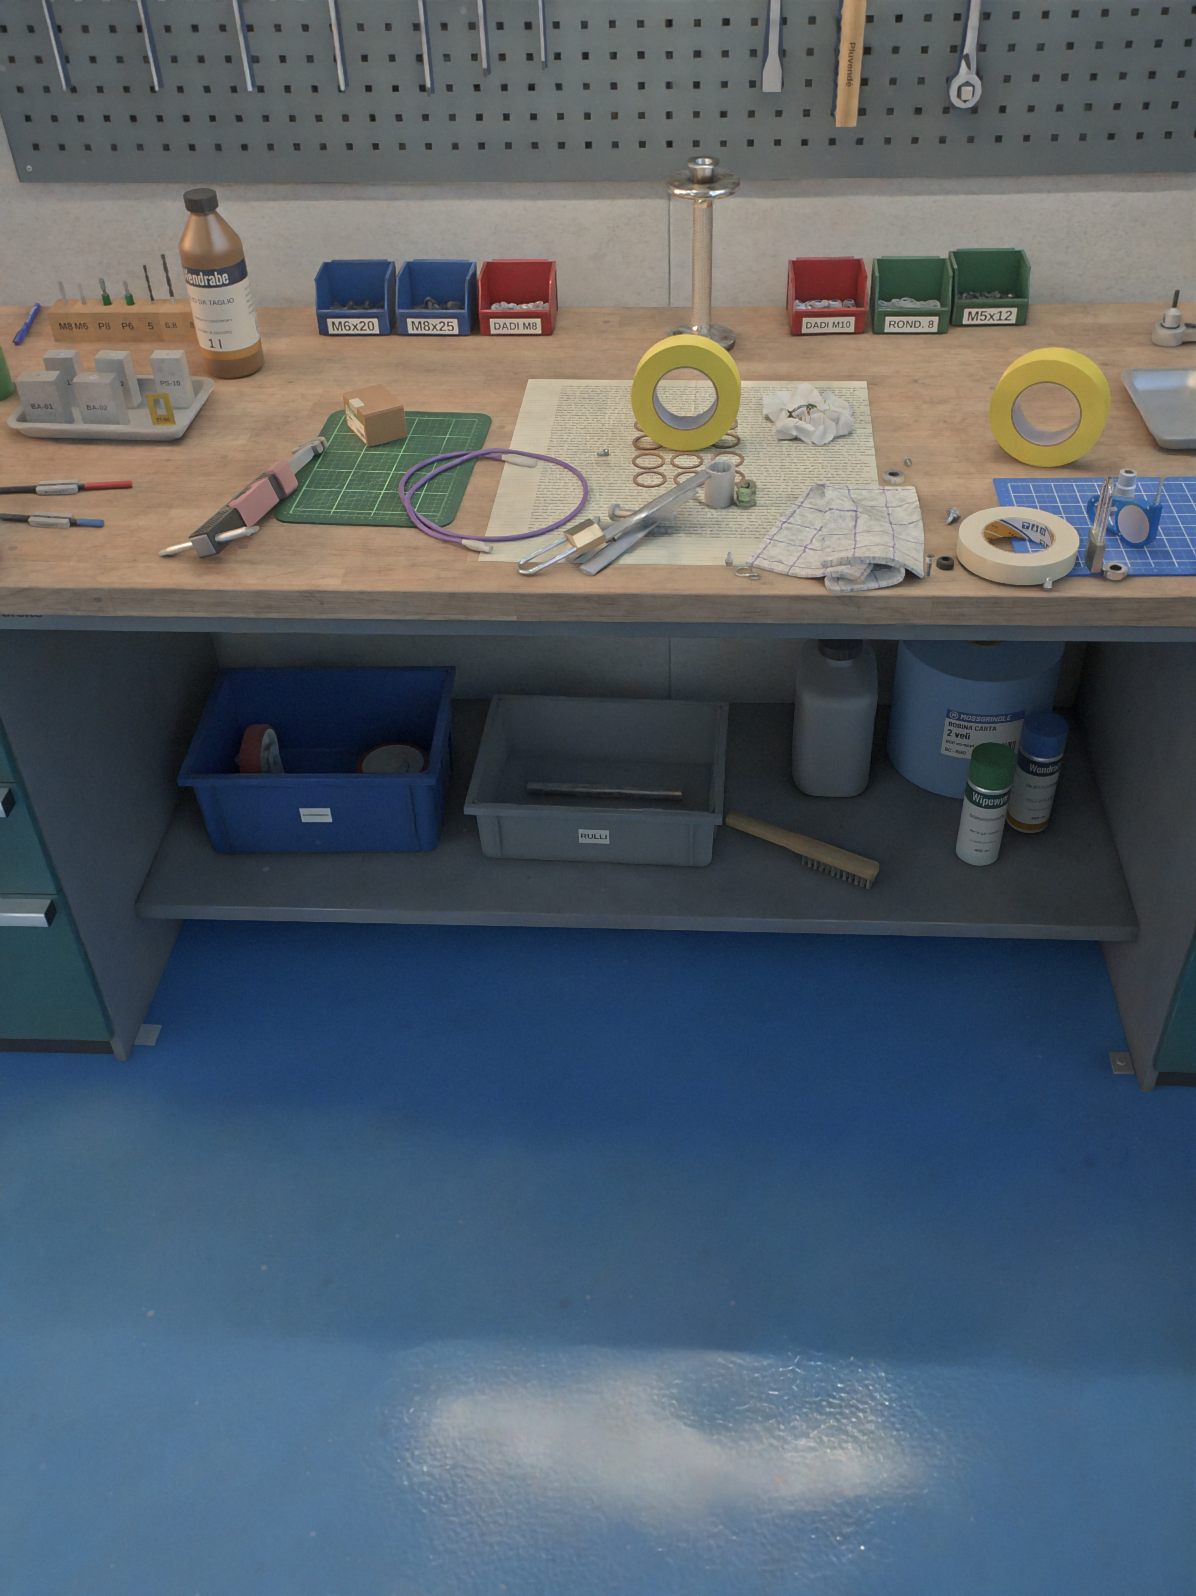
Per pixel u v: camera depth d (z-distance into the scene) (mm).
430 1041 2324
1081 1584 1692
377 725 2562
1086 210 2140
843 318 2127
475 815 2461
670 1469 1801
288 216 2214
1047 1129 2165
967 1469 1792
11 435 1969
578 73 2049
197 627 1757
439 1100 2235
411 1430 1847
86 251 2268
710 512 1766
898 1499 1767
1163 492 1764
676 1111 2207
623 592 1638
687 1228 2054
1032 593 1611
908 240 2181
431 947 2481
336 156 2140
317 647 2716
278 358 2137
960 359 2070
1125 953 2299
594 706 2496
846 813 2438
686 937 2482
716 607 1642
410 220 2206
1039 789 2326
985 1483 1779
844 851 2311
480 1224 2068
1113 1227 2039
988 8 1970
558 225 2197
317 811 2336
